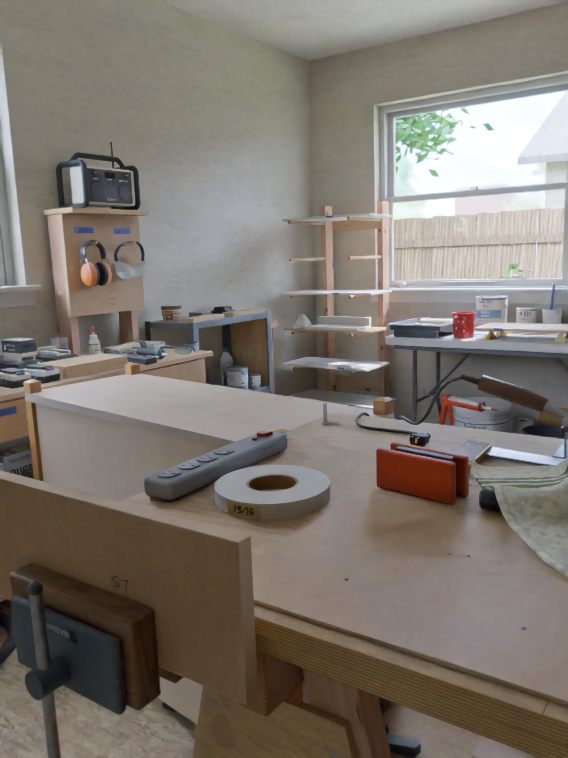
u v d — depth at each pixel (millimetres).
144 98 3185
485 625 597
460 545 761
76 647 673
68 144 2852
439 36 3818
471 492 940
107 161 3030
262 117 3953
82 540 711
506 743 510
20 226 2692
